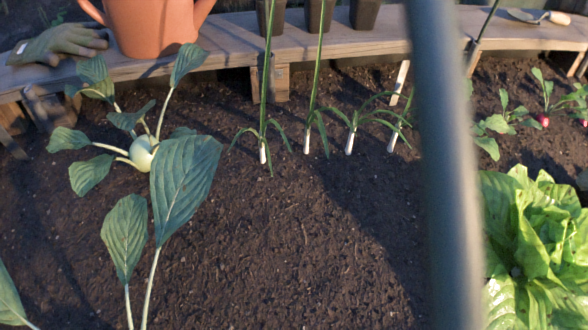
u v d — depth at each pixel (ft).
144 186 1.777
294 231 1.662
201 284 1.491
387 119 2.251
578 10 8.998
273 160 1.930
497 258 1.455
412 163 2.015
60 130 1.485
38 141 1.954
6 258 1.432
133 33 1.746
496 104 2.428
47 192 1.706
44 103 1.842
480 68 2.651
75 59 1.865
